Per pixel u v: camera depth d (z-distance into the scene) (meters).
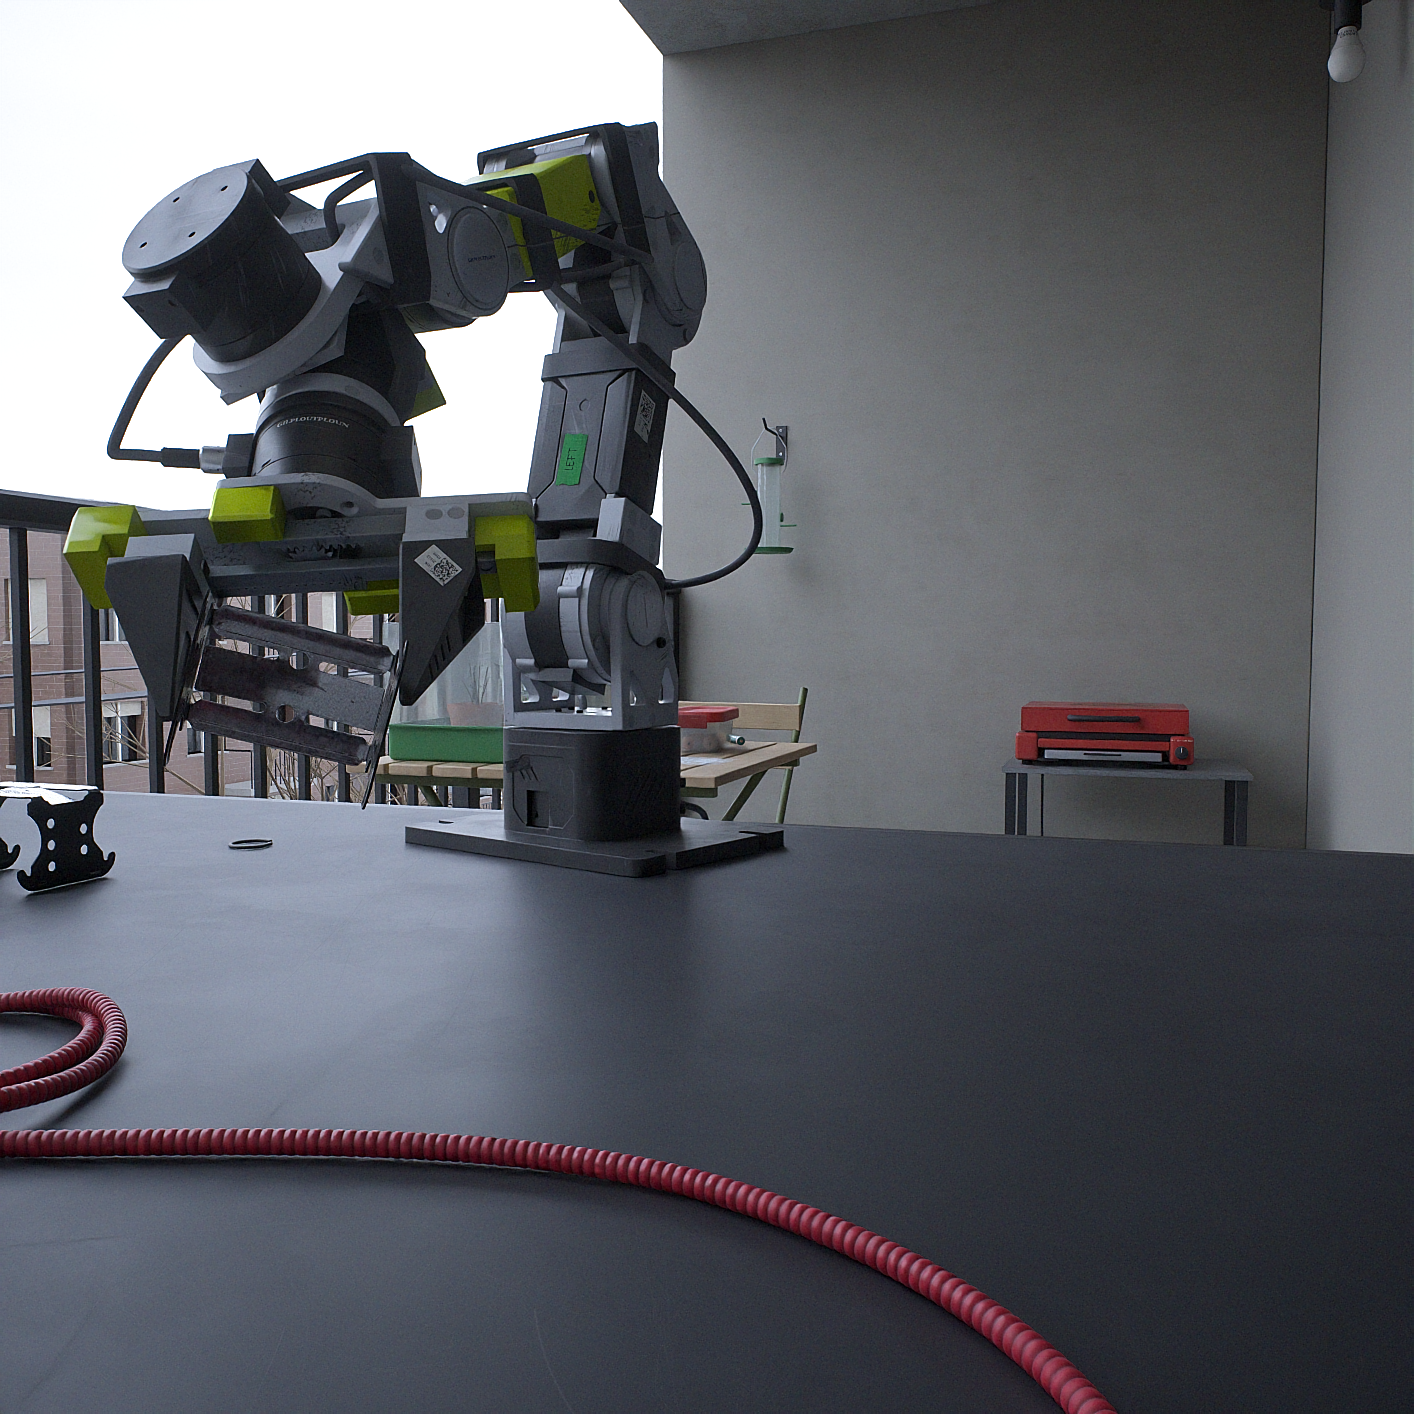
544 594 0.666
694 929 0.505
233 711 0.428
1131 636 3.152
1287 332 3.002
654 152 0.680
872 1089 0.326
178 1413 0.189
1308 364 2.991
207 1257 0.236
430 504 0.471
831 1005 0.401
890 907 0.548
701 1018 0.386
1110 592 3.163
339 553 0.474
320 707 0.434
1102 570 3.166
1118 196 3.107
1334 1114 0.309
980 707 3.282
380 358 0.523
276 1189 0.266
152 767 1.666
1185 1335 0.211
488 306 0.556
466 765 1.830
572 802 0.671
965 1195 0.264
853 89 3.301
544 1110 0.311
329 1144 0.280
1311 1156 0.284
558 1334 0.210
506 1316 0.216
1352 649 2.473
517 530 0.474
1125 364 3.122
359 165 0.516
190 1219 0.252
